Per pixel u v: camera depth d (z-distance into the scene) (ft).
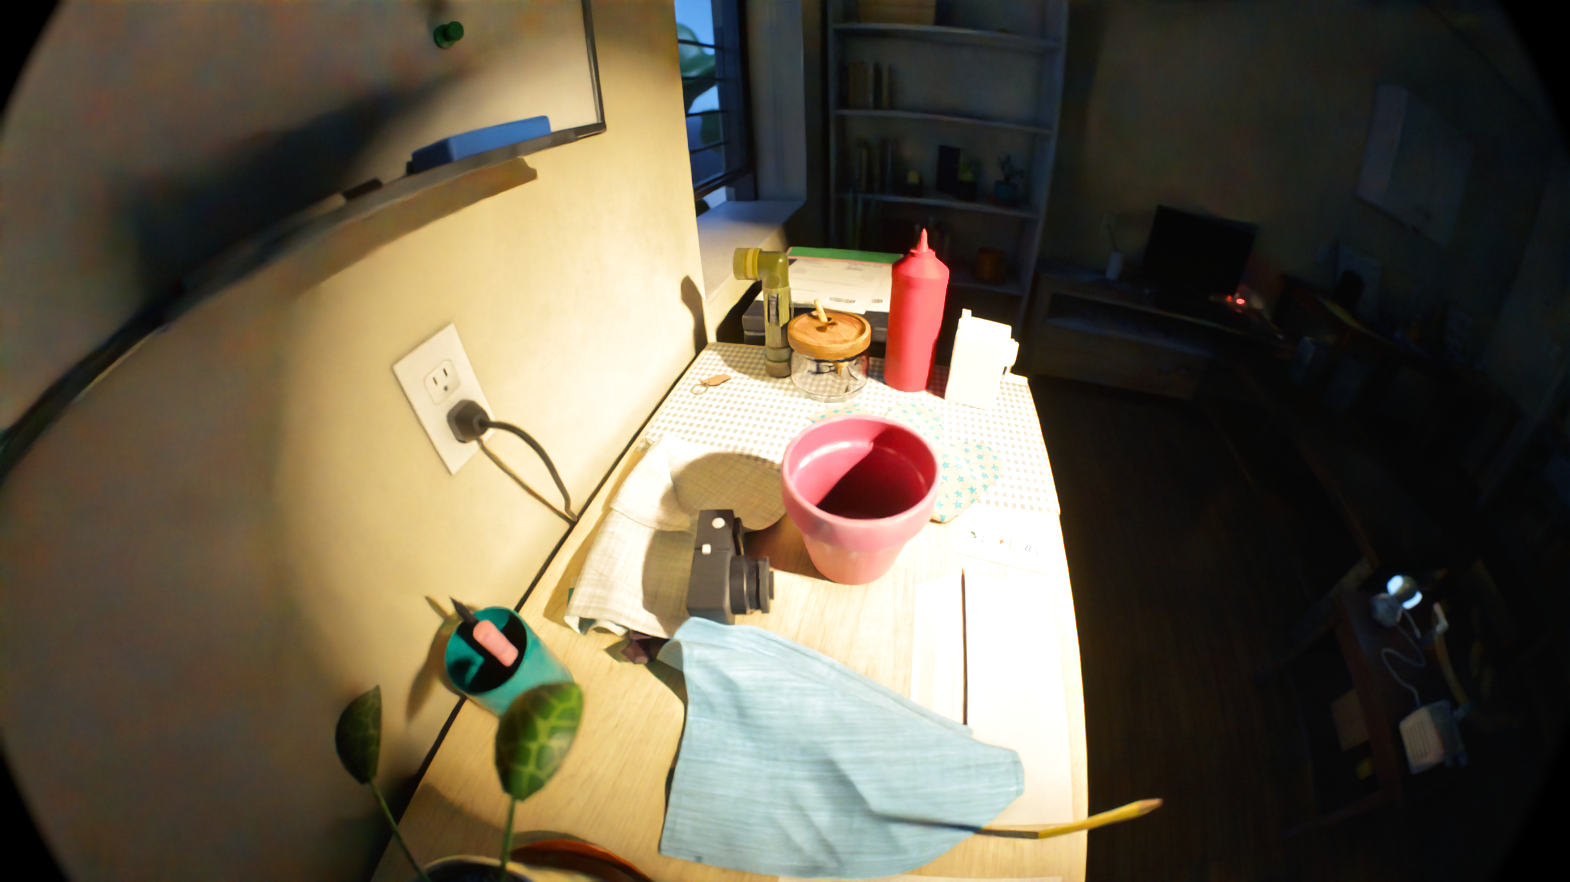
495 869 0.552
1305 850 1.363
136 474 0.323
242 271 0.394
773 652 1.291
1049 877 0.722
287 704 0.603
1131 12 3.646
